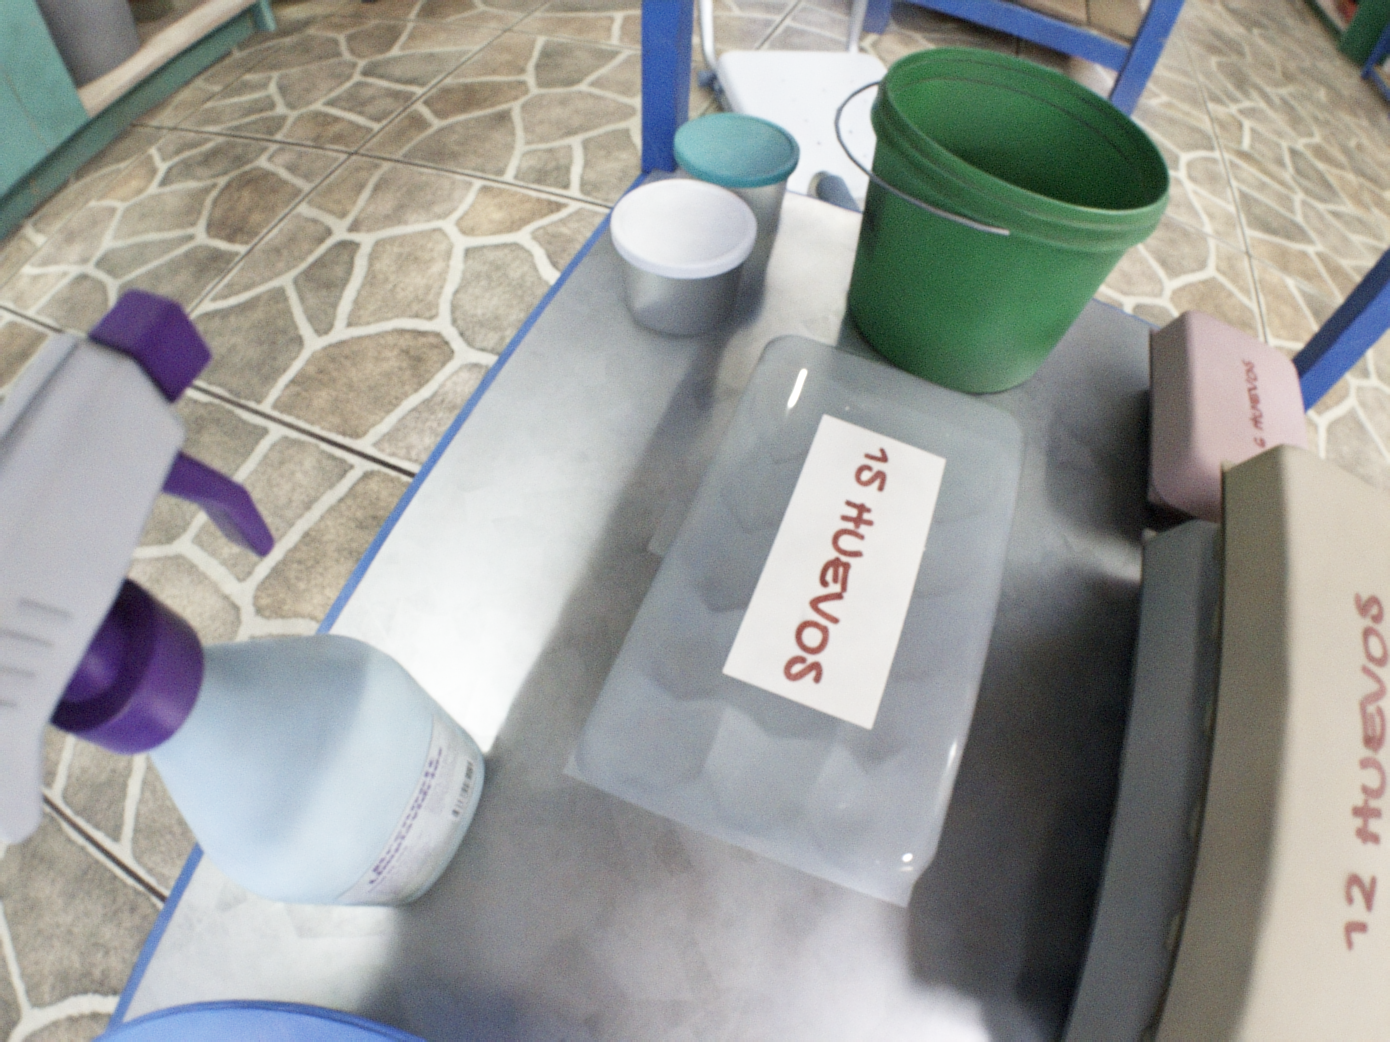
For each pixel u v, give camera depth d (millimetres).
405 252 843
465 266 830
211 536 651
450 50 1114
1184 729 275
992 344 398
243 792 158
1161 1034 186
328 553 647
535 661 357
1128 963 236
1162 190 326
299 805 179
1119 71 1043
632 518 396
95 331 103
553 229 863
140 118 1059
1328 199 1077
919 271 381
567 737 340
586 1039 275
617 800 326
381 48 1130
